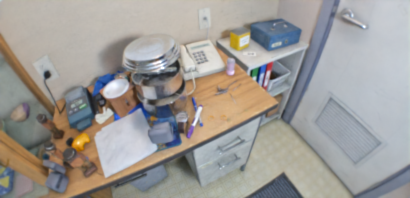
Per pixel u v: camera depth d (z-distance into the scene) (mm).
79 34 671
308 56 1005
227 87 746
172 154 556
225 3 903
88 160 507
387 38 545
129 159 542
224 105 680
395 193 645
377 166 749
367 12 585
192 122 614
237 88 738
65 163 522
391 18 496
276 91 1172
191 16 872
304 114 1237
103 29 712
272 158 1261
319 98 1055
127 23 748
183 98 642
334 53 840
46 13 545
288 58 1126
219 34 1025
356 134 859
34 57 618
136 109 695
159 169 1075
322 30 841
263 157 1276
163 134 505
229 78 784
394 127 620
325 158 1152
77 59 734
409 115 536
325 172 1121
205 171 849
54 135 609
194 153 662
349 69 786
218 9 911
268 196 1069
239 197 1094
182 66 803
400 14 454
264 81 1026
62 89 781
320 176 1108
